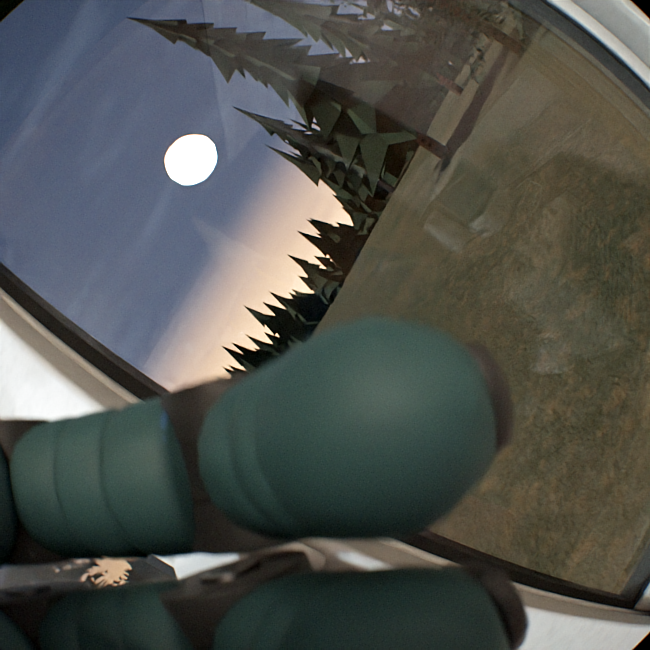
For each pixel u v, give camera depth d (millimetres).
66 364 119
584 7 201
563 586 151
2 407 102
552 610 117
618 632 115
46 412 104
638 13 166
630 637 116
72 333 142
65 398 106
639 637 116
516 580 149
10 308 125
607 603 153
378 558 113
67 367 117
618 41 204
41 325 139
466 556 148
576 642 113
